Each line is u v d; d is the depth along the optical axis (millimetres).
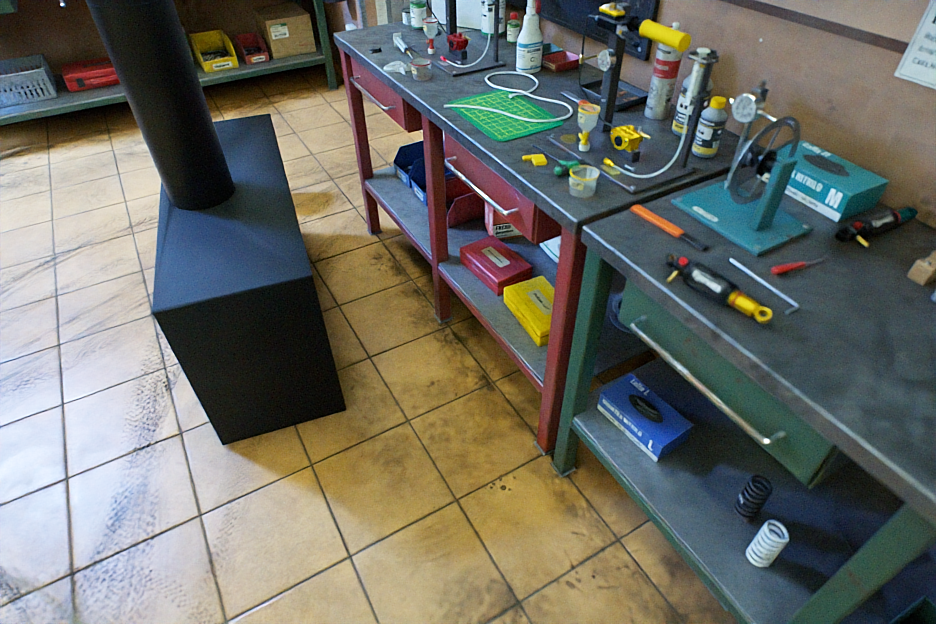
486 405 1971
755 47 1383
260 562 1575
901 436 795
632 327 1103
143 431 1904
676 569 1551
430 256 2130
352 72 2227
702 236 1155
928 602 1135
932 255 1046
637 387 1552
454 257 2103
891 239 1141
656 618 1459
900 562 815
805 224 1158
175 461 1817
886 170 1223
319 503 1705
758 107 1071
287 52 3888
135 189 3077
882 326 957
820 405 836
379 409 1963
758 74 1401
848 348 920
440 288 2160
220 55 3865
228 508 1696
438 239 2009
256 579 1541
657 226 1183
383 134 3545
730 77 1470
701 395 1614
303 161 3294
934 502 727
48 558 1589
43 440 1881
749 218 1184
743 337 941
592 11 1786
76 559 1586
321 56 3908
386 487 1742
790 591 1218
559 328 1448
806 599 1205
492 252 2015
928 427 805
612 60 1351
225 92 4070
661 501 1374
